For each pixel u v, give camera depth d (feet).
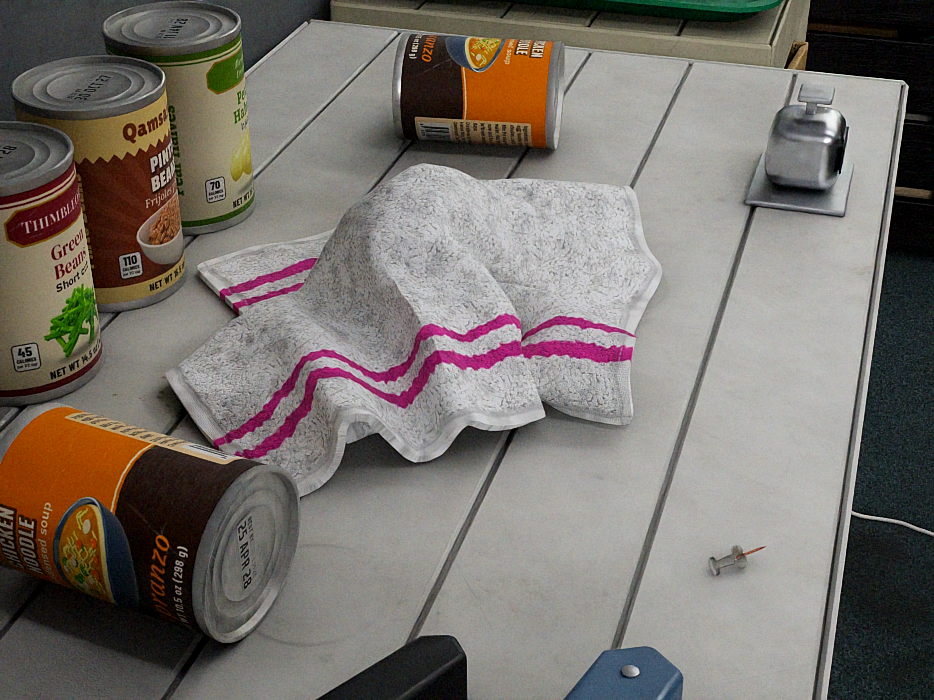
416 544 1.998
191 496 1.738
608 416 2.218
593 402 2.212
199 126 2.671
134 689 1.767
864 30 9.068
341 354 2.218
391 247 2.294
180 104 2.639
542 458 2.167
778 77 3.464
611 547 1.993
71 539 1.775
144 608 1.782
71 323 2.271
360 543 2.000
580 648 1.826
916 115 9.504
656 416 2.261
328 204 2.889
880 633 6.245
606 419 2.224
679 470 2.142
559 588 1.922
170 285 2.573
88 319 2.312
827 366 2.383
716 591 1.917
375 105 3.319
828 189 2.916
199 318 2.513
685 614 1.879
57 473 1.794
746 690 1.766
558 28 3.773
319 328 2.277
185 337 2.459
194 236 2.787
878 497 7.046
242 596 1.821
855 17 8.443
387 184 2.381
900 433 7.500
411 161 3.061
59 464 1.801
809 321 2.505
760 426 2.238
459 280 2.295
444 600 1.902
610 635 1.848
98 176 2.397
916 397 7.782
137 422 2.246
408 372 2.233
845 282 2.621
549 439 2.208
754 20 3.803
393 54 3.594
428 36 3.060
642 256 2.592
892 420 7.599
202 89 2.640
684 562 1.966
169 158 2.494
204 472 1.765
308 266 2.619
